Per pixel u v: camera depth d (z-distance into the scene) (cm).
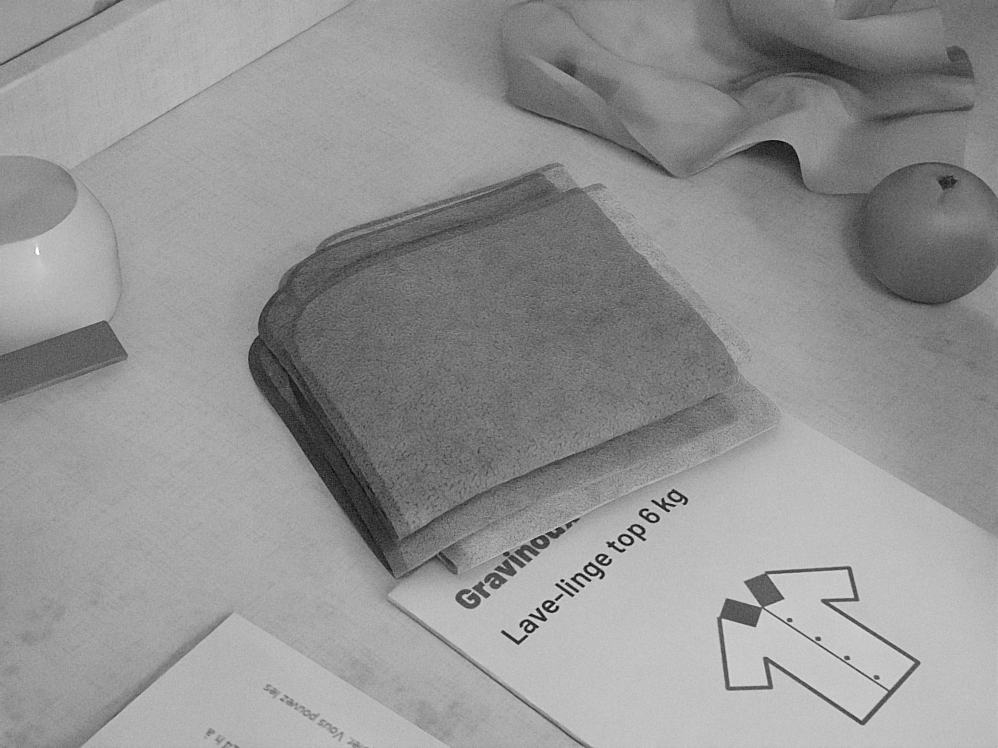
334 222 69.1
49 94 68.1
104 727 51.8
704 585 56.3
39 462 59.8
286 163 71.6
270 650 54.2
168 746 51.4
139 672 53.8
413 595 55.8
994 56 78.1
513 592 56.0
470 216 65.8
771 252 68.4
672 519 58.3
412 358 58.9
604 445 57.9
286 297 64.3
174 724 52.0
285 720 52.3
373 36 78.1
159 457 60.1
